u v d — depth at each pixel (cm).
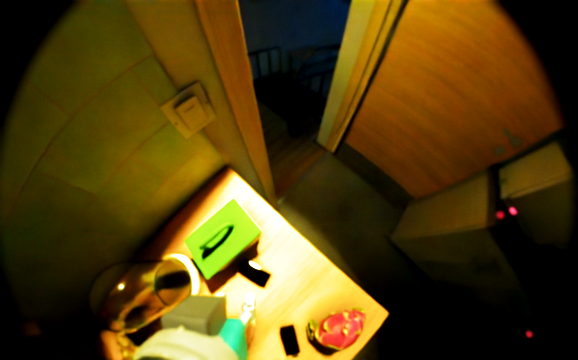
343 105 94.7
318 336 21.6
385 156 100.0
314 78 207.8
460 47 23.3
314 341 22.5
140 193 22.3
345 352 23.1
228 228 26.4
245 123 32.5
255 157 46.7
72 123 7.5
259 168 54.0
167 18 8.3
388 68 53.5
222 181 37.1
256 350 23.6
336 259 113.6
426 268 88.7
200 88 18.8
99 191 14.9
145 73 11.3
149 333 18.8
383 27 39.3
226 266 28.3
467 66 26.2
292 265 30.2
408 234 87.9
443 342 77.5
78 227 13.5
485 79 23.6
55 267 10.6
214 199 35.4
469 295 59.7
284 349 23.8
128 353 14.9
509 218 31.8
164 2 6.6
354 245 117.1
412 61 42.5
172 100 16.8
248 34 113.2
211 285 28.4
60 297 11.9
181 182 29.9
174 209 33.3
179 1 7.5
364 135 101.3
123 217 21.4
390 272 107.9
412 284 102.6
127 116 13.0
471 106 35.2
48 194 7.8
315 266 30.1
